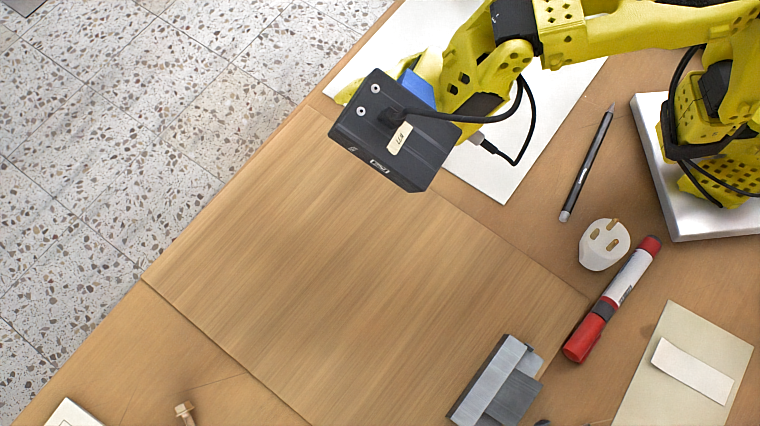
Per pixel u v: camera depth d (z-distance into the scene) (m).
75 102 1.680
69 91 1.695
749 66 0.386
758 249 0.544
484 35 0.406
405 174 0.358
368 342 0.510
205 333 0.514
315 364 0.503
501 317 0.518
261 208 0.560
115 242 1.513
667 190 0.549
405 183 0.367
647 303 0.525
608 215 0.558
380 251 0.542
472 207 0.562
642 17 0.353
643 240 0.536
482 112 0.410
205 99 1.680
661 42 0.359
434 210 0.558
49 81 1.710
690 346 0.509
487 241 0.546
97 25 1.788
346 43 1.752
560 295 0.525
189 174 1.588
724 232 0.534
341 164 0.577
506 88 0.389
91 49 1.753
